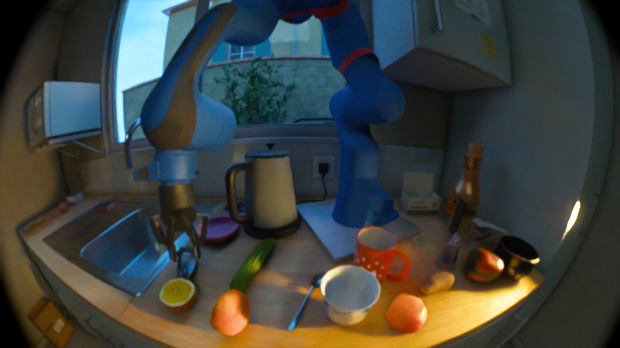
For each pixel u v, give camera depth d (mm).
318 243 454
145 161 638
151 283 254
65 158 547
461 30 271
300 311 258
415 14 270
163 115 161
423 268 349
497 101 396
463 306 233
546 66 181
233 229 442
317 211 588
